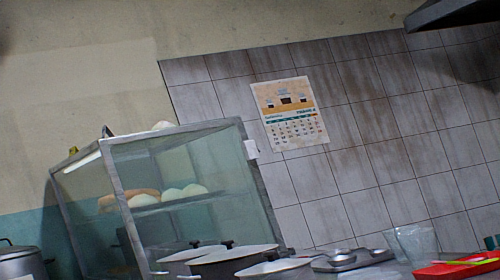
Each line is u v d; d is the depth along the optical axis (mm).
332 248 3519
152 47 3397
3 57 3173
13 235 3073
